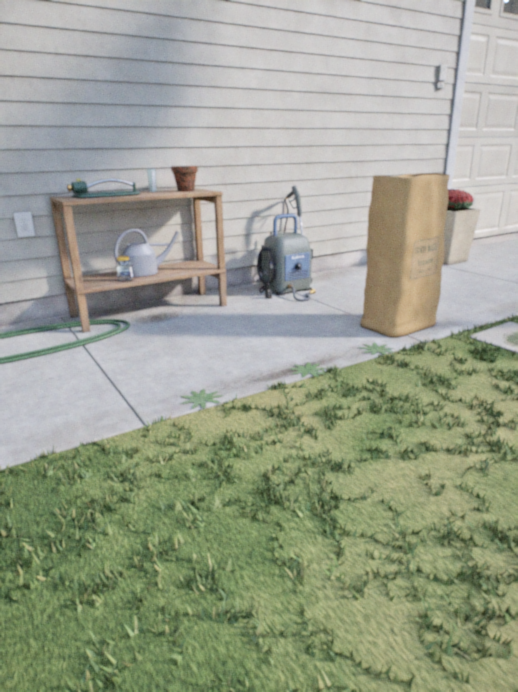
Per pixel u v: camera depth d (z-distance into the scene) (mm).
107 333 2669
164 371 2218
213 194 2849
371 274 2574
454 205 3945
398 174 4050
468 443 1637
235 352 2414
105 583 1123
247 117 3209
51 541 1248
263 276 3436
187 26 2844
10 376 2194
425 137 4084
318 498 1373
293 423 1767
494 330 2632
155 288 3258
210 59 2968
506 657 956
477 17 4277
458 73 4029
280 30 3147
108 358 2368
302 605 1051
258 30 3071
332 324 2776
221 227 2947
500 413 1800
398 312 2516
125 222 3003
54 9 2488
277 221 3578
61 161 2716
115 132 2818
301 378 2133
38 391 2051
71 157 2737
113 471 1536
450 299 3195
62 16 2513
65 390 2056
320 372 2177
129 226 3022
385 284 2504
